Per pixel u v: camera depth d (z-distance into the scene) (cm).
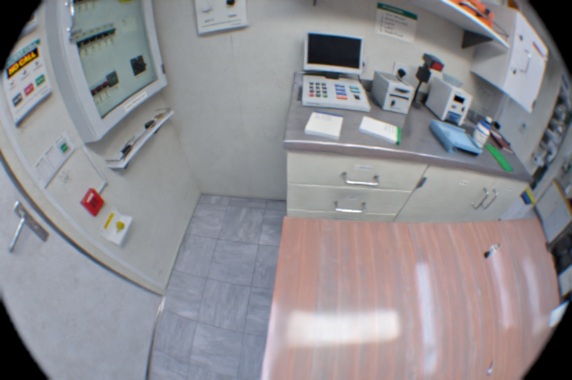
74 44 19.0
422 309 29.6
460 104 56.4
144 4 39.2
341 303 33.6
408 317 29.1
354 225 46.5
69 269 33.8
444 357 19.5
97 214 54.0
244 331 86.9
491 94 59.4
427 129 57.7
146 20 45.8
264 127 106.1
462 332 22.1
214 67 80.2
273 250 123.8
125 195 72.4
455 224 43.9
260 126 105.8
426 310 29.2
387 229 45.1
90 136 41.9
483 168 44.8
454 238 40.8
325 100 63.0
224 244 126.3
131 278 69.9
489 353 13.3
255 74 83.0
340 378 22.3
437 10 37.0
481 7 19.6
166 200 108.5
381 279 36.3
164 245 104.8
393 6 47.9
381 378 20.6
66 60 19.3
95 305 42.0
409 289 33.6
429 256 38.5
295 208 72.8
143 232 85.6
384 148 47.7
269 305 98.6
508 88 35.2
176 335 79.5
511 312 17.8
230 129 108.6
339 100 63.0
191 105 96.9
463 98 53.7
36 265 17.7
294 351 27.1
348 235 44.7
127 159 60.8
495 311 21.4
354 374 22.5
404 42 59.8
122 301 60.0
